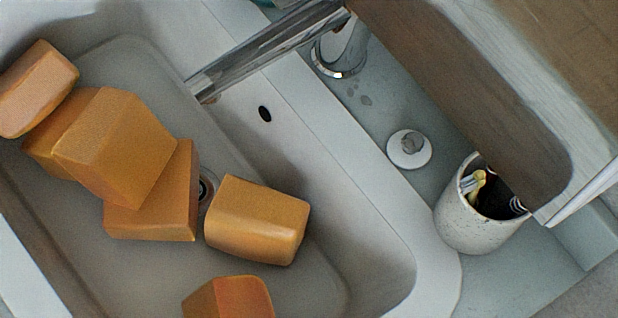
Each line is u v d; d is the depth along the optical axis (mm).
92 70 1115
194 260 1040
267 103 979
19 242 891
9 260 885
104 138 913
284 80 955
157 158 984
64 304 874
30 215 1032
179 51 1083
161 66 1119
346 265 1015
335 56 925
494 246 877
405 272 911
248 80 987
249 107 1015
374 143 933
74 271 1027
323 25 839
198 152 1083
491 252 902
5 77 1034
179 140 1022
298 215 951
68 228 1049
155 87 1110
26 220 992
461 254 901
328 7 836
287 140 984
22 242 899
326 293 1030
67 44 1093
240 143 1074
